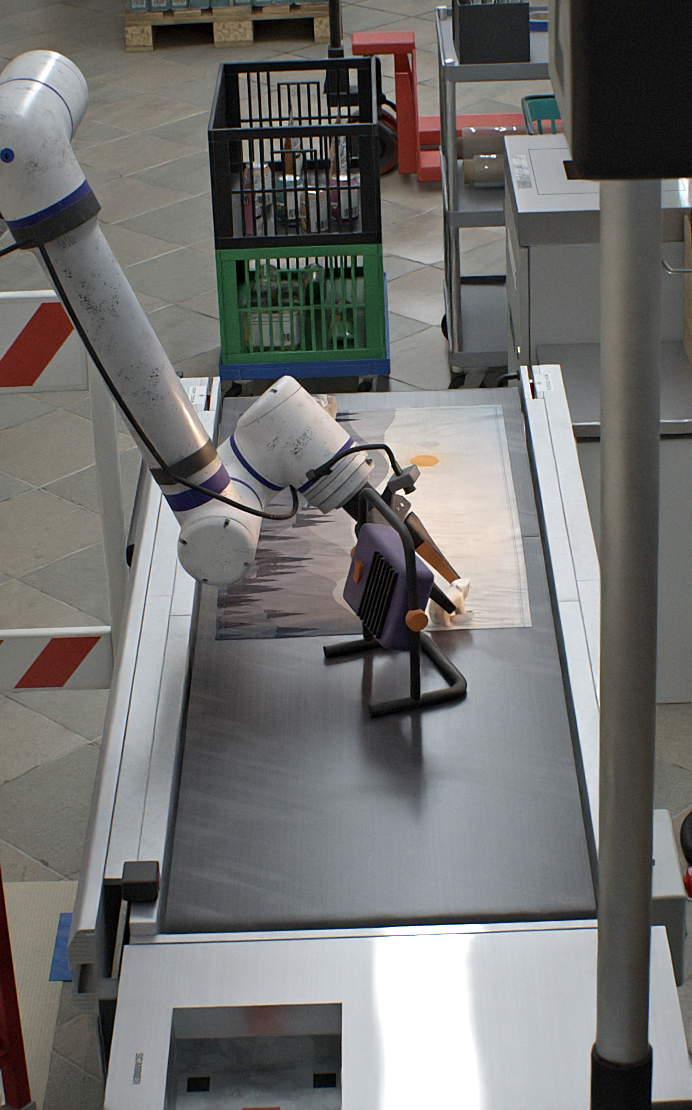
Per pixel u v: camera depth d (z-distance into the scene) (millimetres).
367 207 5977
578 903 2828
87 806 4691
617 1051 1918
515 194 5009
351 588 3292
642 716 1790
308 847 2952
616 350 1670
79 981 2835
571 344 5019
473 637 3395
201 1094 2685
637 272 1643
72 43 9596
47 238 3086
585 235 4935
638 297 1651
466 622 3427
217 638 3418
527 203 4956
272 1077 2708
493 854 2923
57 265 3124
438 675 3306
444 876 2887
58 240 3098
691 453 4712
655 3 1474
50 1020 4097
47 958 4254
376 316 6098
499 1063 2576
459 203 6116
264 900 2857
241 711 3241
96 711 5006
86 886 2859
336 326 6201
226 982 2720
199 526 3243
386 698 3257
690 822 4504
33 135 3051
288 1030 2697
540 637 3387
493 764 3102
